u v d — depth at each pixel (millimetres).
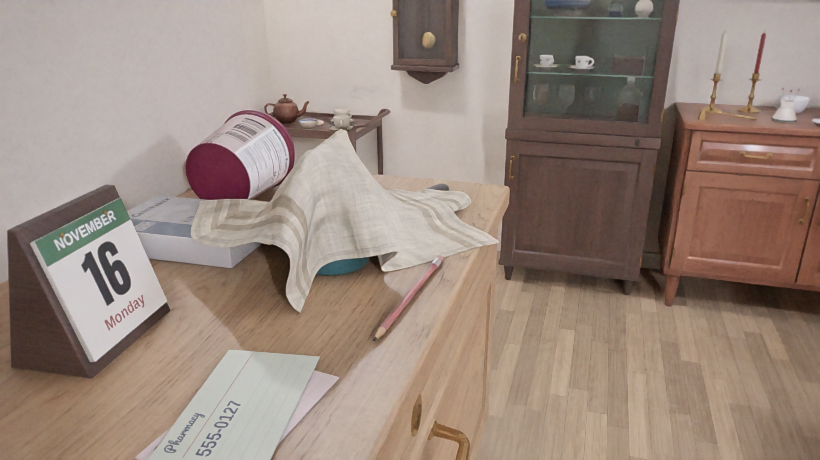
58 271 458
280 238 534
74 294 468
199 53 922
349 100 3482
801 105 2695
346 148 643
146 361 496
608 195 2848
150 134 840
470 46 3185
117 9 760
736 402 2273
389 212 729
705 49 2883
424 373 506
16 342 476
